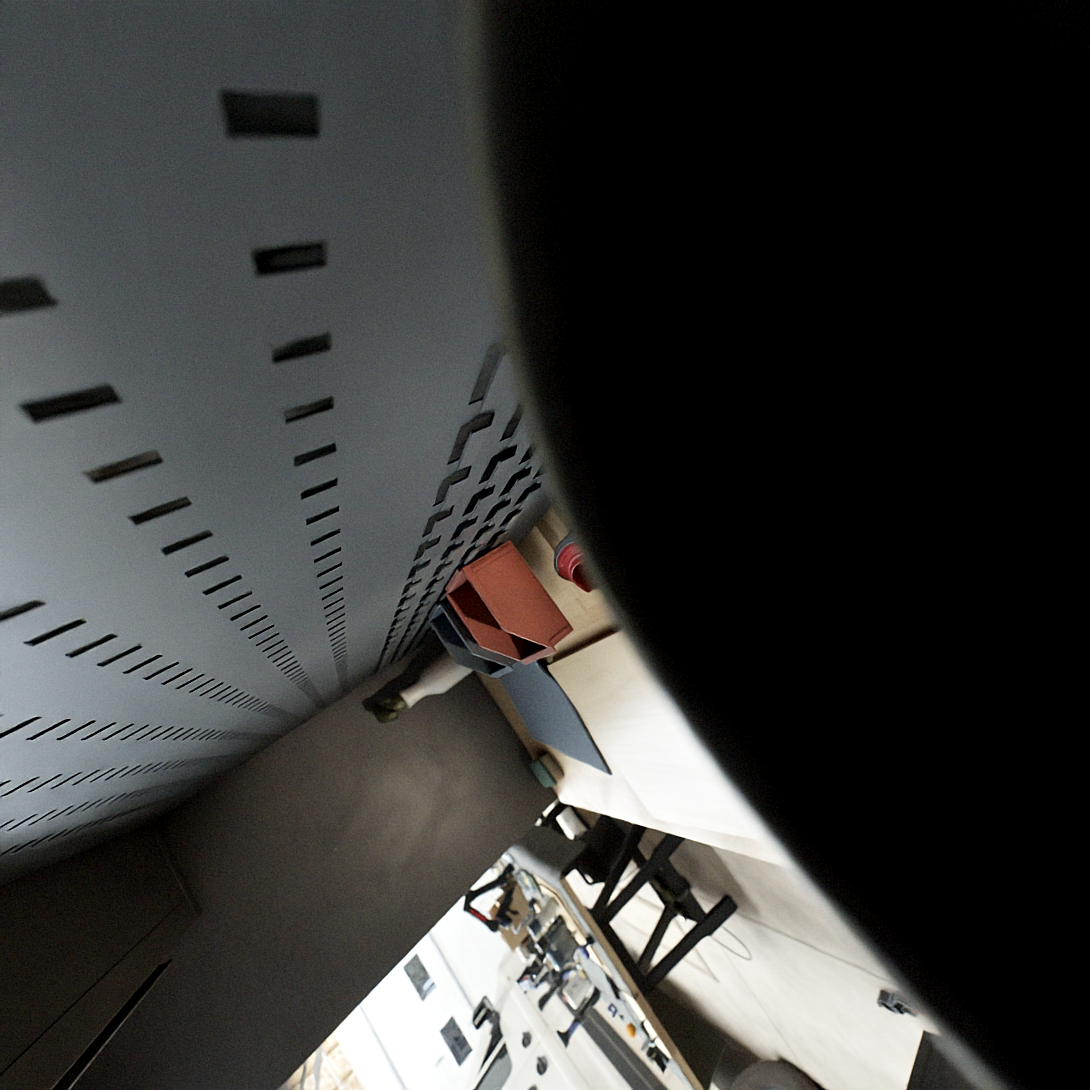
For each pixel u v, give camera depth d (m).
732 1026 3.620
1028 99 0.085
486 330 0.164
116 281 0.082
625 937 4.861
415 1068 6.483
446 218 0.113
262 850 0.907
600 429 0.058
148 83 0.064
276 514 0.184
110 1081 0.732
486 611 0.613
